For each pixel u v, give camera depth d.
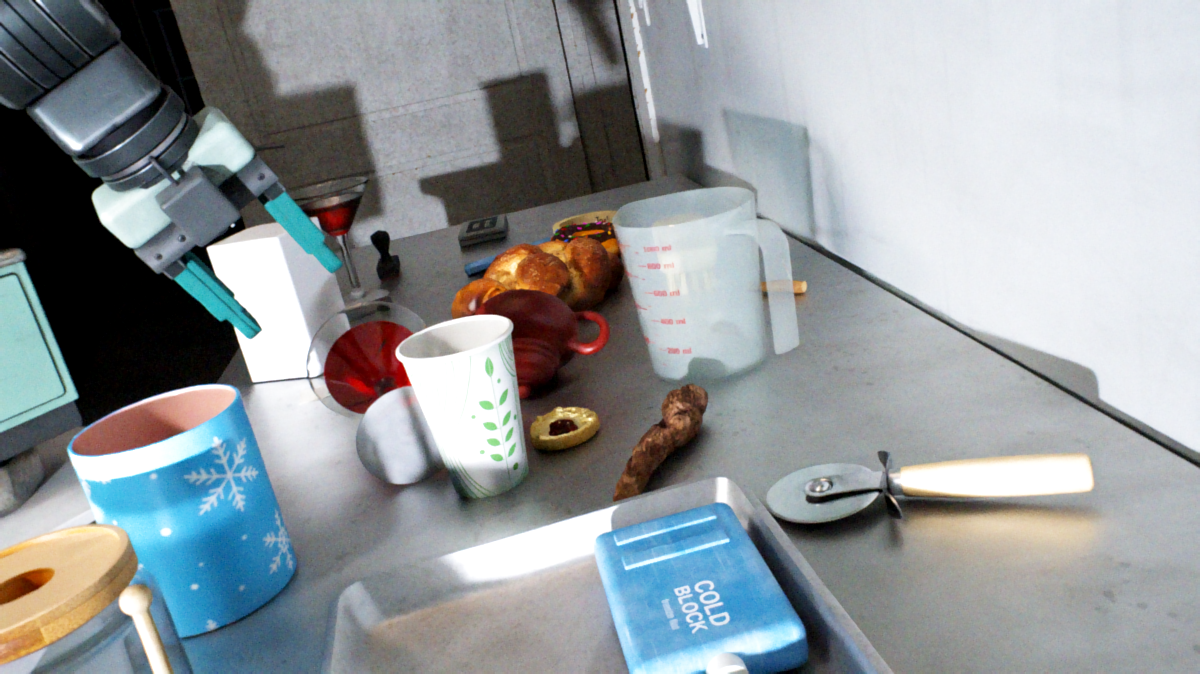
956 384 0.671
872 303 0.853
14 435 0.939
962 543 0.499
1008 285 0.694
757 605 0.437
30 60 0.512
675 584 0.465
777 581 0.487
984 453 0.578
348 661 0.486
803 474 0.586
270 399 0.937
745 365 0.777
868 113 0.857
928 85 0.738
